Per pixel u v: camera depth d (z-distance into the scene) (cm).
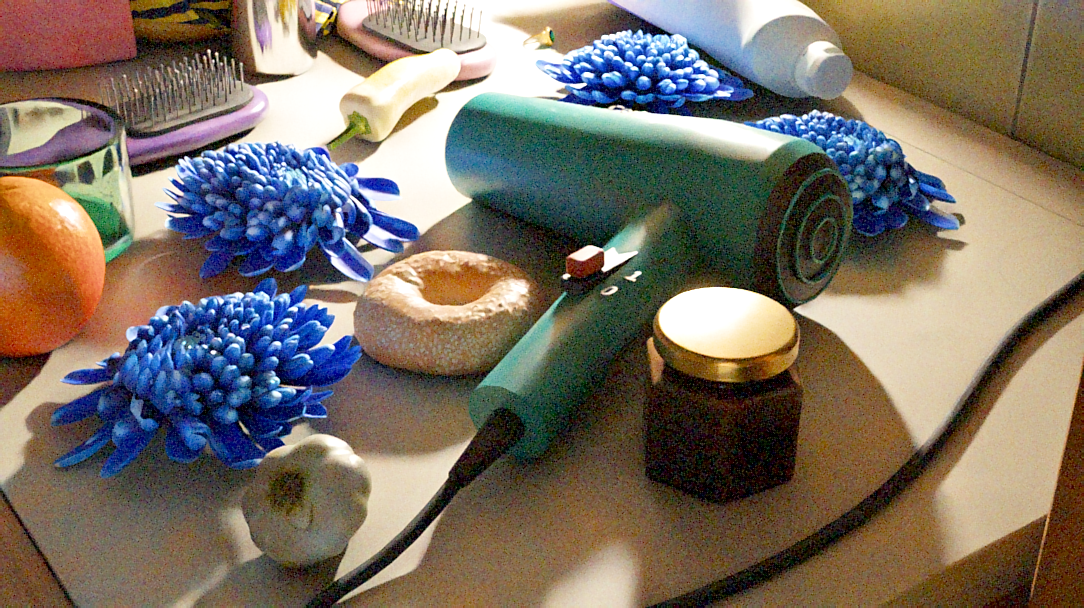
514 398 59.7
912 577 56.0
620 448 62.7
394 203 81.5
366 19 99.5
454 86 95.5
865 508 58.5
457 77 95.0
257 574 55.7
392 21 97.1
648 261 66.1
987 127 91.4
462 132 78.3
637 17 106.5
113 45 97.4
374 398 65.6
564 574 55.9
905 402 65.8
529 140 75.4
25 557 56.4
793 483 60.8
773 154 67.3
